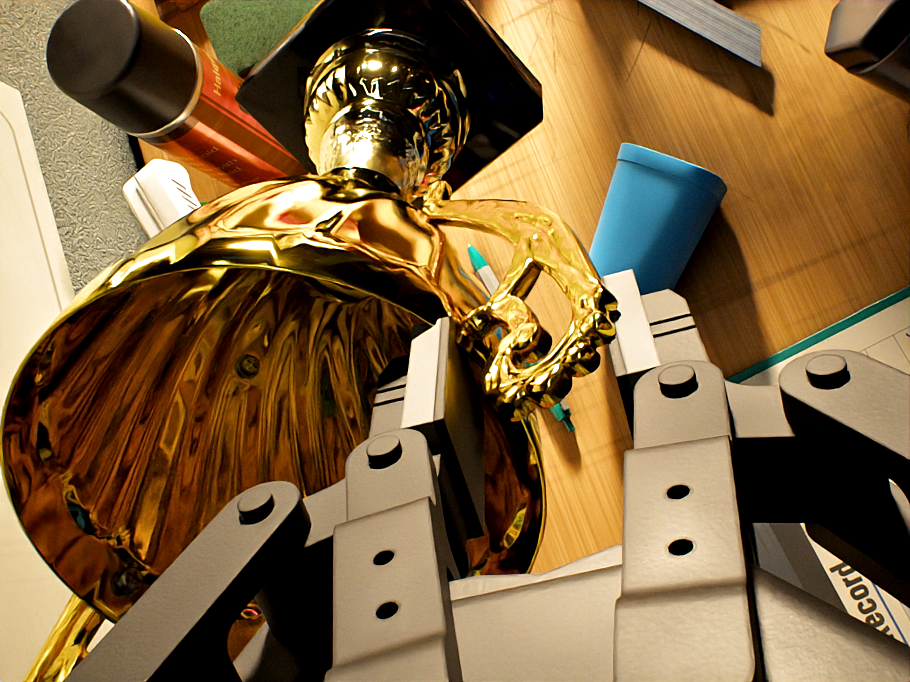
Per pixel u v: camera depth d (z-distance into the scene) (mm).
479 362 187
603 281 179
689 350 159
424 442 148
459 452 161
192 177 744
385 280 185
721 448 119
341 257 186
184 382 269
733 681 87
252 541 139
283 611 147
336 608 114
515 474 233
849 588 597
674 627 94
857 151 634
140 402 254
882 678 93
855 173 633
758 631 102
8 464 209
